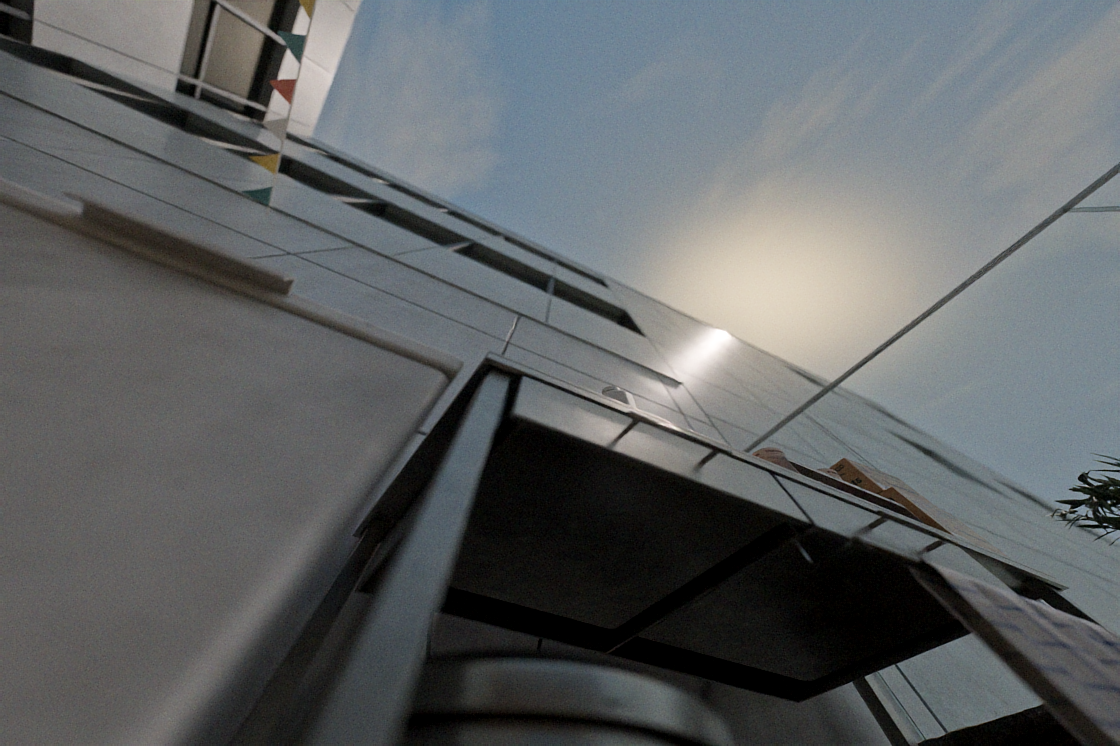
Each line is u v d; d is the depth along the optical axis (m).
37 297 0.302
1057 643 0.429
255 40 6.643
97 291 0.338
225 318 0.384
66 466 0.205
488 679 0.243
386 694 0.179
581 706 0.233
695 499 0.529
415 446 1.118
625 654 0.726
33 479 0.193
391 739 0.166
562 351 2.590
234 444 0.261
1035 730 0.752
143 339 0.311
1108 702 0.374
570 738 0.226
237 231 1.989
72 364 0.262
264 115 7.549
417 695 0.240
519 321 2.788
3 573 0.160
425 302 2.269
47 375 0.247
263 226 2.222
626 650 0.734
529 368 0.583
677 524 0.554
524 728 0.227
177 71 5.702
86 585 0.167
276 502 0.238
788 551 0.582
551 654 0.273
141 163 2.274
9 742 0.126
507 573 0.616
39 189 1.491
